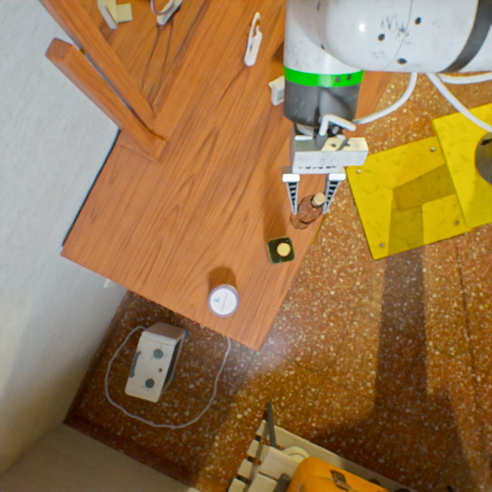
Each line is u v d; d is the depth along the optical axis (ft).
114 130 2.781
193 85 2.792
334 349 5.322
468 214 3.268
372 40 1.066
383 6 1.010
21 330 2.821
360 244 5.388
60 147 2.261
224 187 2.763
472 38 1.093
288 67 1.591
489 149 3.118
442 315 5.356
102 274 2.729
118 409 5.259
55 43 1.460
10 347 2.771
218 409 5.272
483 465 5.271
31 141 1.992
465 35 1.085
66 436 4.740
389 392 5.304
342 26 1.053
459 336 5.346
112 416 5.254
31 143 1.999
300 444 4.828
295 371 5.304
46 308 3.060
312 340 5.324
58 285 3.079
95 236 2.739
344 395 5.296
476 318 5.359
